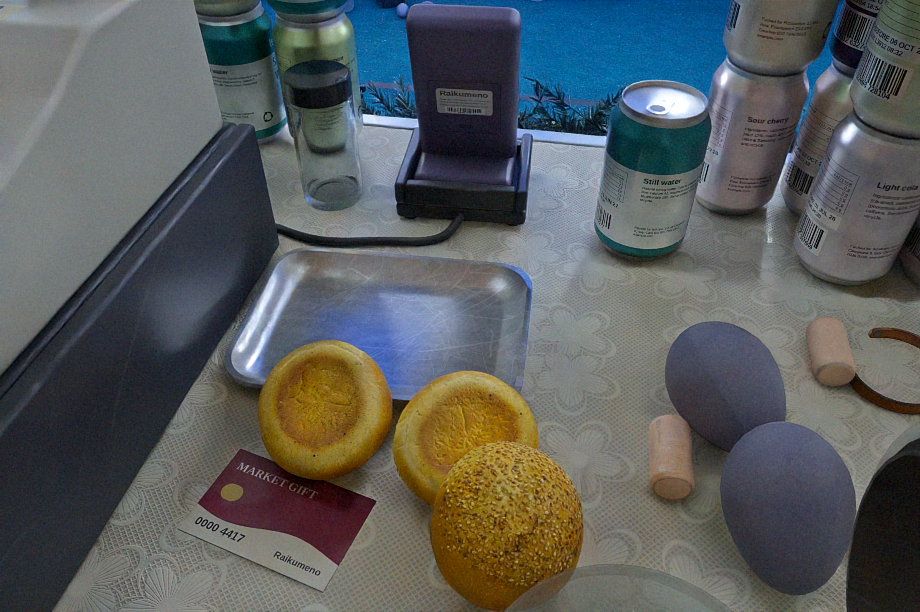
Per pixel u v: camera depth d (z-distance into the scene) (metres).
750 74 0.496
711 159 0.543
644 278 0.514
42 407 0.307
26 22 0.331
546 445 0.407
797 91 0.498
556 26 3.426
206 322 0.438
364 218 0.568
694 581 0.347
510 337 0.462
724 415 0.373
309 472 0.370
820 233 0.488
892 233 0.467
